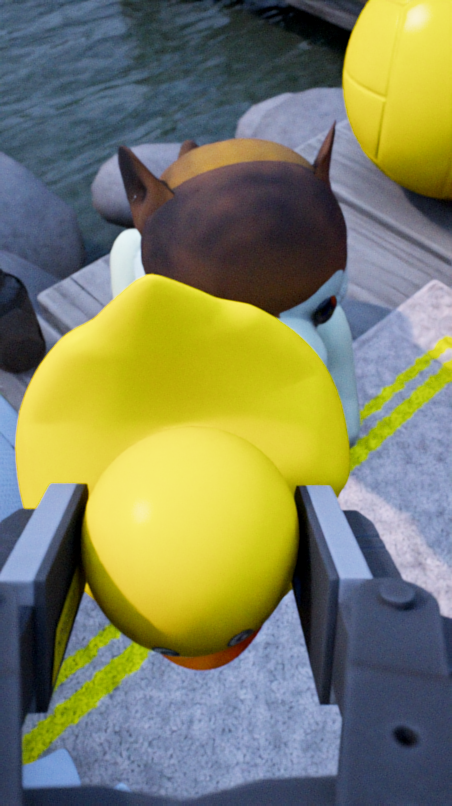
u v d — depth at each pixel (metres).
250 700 0.343
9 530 0.115
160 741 0.330
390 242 0.593
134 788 0.317
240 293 0.296
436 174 0.541
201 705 0.341
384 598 0.090
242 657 0.356
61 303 0.534
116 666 0.352
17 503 0.268
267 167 0.296
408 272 0.567
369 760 0.058
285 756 0.327
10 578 0.093
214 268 0.290
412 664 0.079
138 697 0.343
